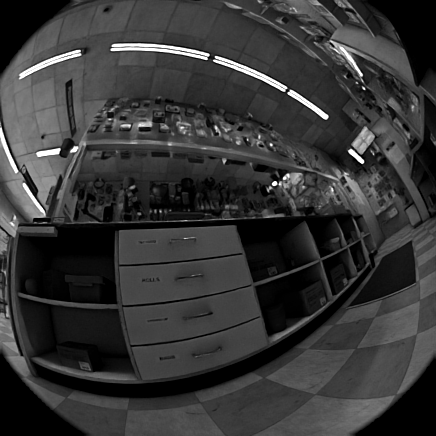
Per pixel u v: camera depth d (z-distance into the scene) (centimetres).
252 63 183.2
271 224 109.2
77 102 150.3
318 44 95.3
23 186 202.5
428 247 51.7
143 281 59.6
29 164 175.4
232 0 57.2
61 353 26.8
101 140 131.8
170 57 152.6
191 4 75.3
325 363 36.2
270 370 49.0
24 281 33.5
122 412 15.6
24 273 35.5
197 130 177.4
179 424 16.4
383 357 16.1
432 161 47.1
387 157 196.2
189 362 47.1
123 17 62.5
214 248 80.3
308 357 47.9
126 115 152.0
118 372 38.1
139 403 25.4
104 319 68.3
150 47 124.5
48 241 57.0
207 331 57.6
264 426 13.2
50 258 67.6
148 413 19.9
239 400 30.5
